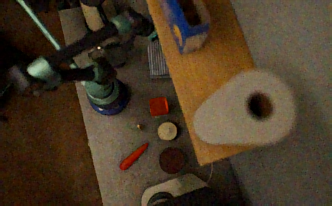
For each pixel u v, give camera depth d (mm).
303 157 497
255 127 301
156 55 997
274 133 301
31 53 1950
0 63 1714
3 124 1801
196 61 563
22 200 1691
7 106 1834
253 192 832
